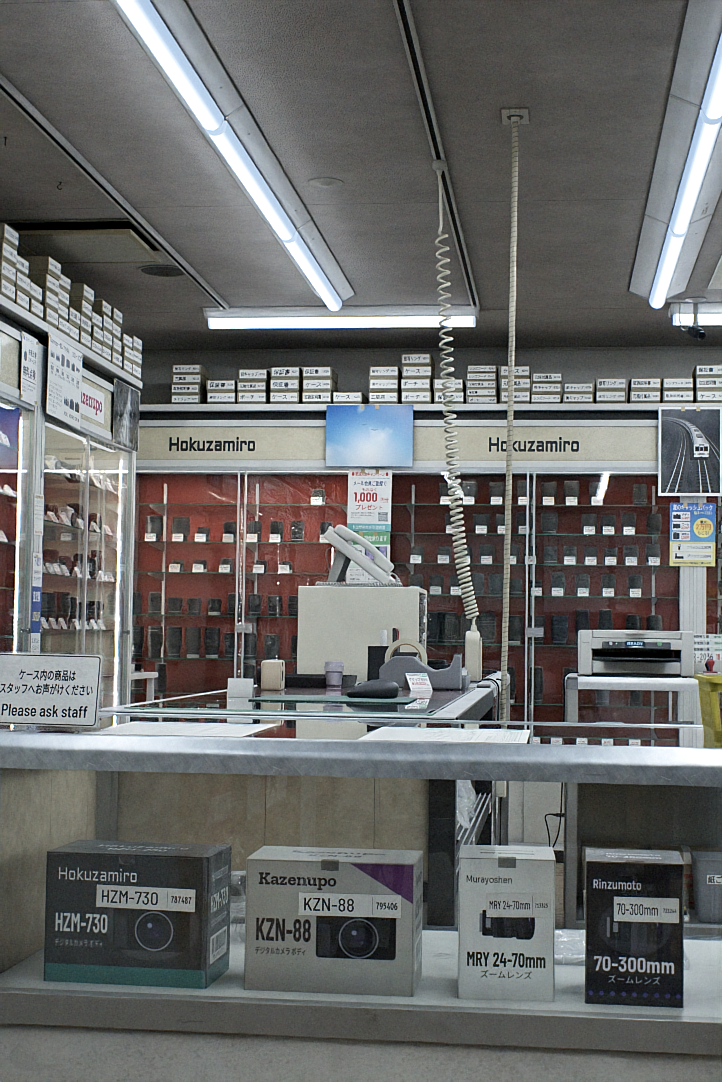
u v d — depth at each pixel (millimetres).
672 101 4429
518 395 7805
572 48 4075
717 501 8081
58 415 6065
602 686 5612
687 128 4586
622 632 5790
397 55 4143
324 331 7916
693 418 7668
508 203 5536
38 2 3828
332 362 8387
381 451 7835
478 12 3850
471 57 4149
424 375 7865
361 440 7850
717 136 4631
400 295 7055
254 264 6506
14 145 4960
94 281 6866
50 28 3993
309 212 5693
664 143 4801
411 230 5924
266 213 5398
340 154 5002
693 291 6885
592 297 7036
